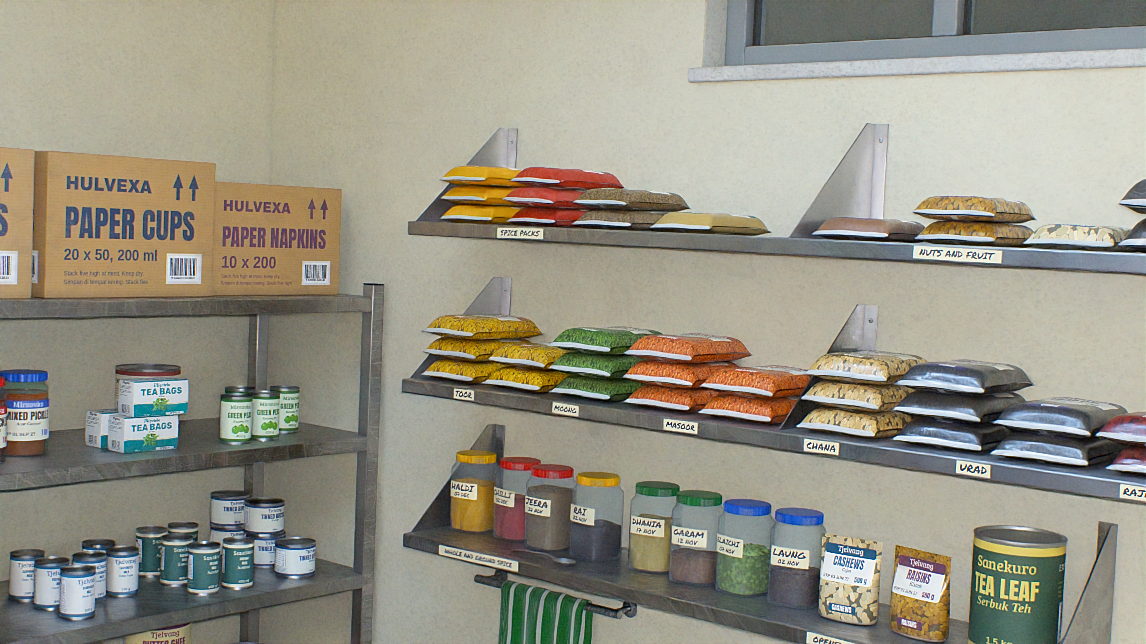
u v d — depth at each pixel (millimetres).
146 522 3824
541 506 3179
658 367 2893
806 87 2960
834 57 3004
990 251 2395
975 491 2744
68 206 3110
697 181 3133
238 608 3442
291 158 3978
